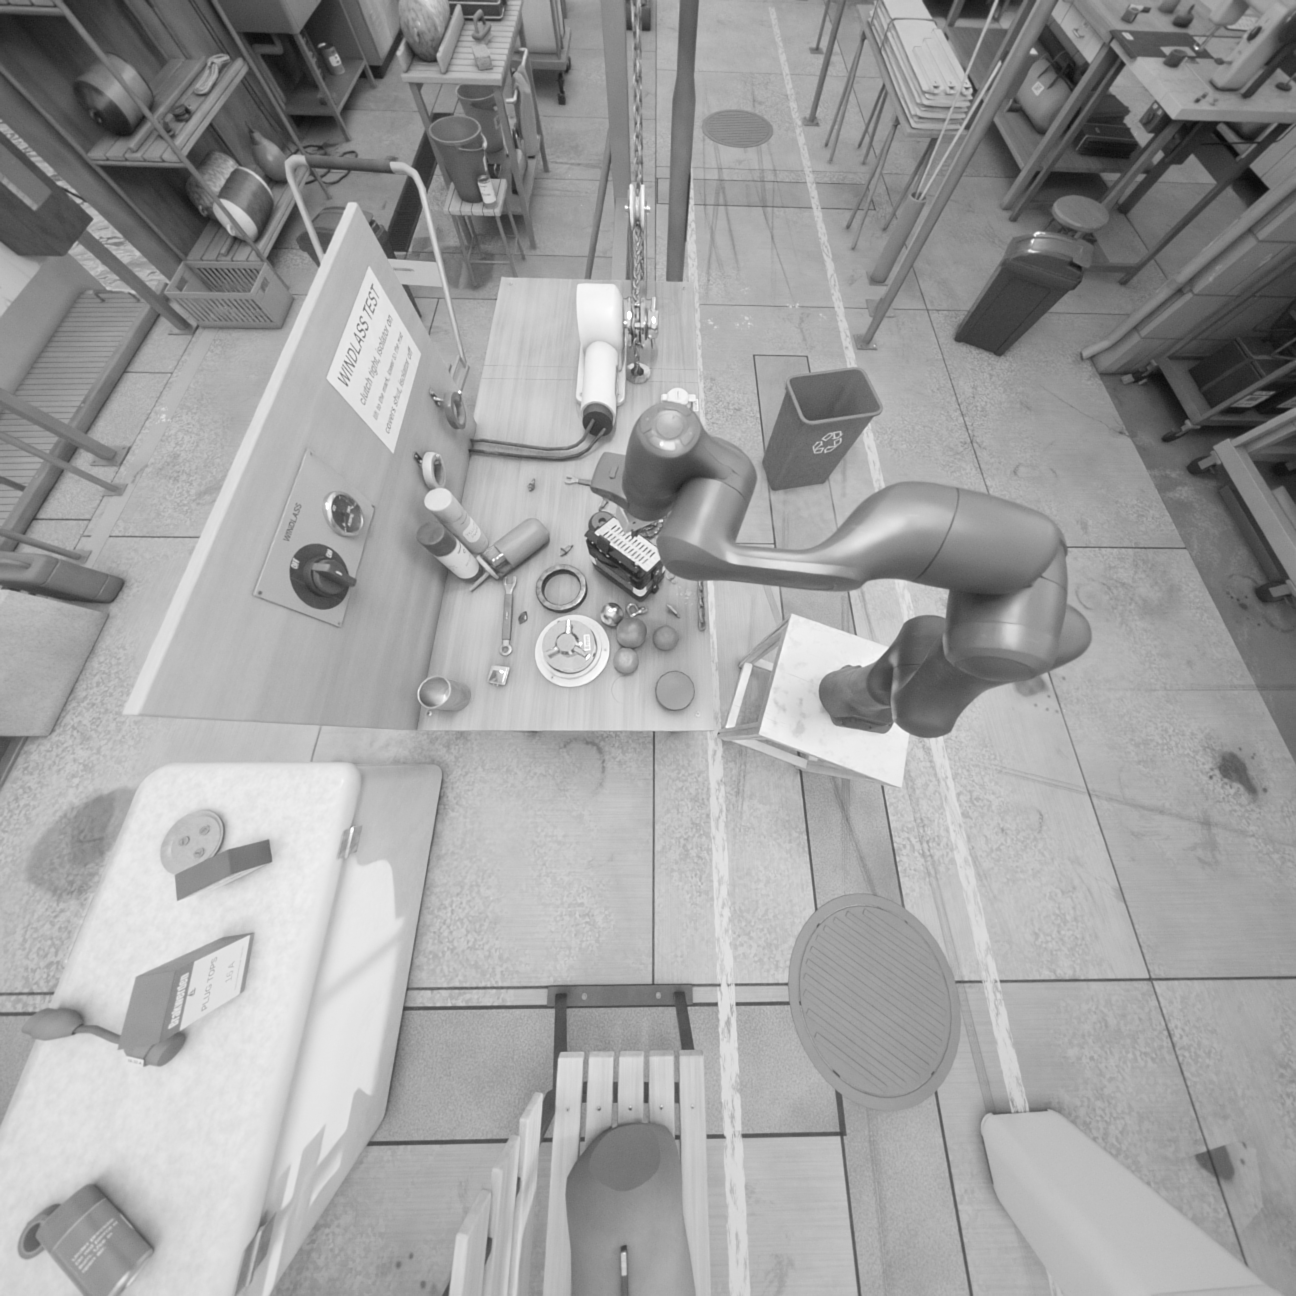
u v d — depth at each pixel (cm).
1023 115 305.8
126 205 214.0
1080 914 148.2
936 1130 127.4
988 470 217.0
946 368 243.4
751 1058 132.3
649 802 157.7
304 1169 93.1
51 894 143.2
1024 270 208.0
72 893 143.4
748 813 157.2
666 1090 95.7
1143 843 156.8
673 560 45.0
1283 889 152.5
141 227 220.3
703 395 230.4
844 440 177.7
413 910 137.3
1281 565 200.4
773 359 241.6
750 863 151.4
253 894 93.8
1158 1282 86.8
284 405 55.1
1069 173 319.2
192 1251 74.7
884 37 241.2
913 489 38.9
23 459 221.7
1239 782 165.3
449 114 328.3
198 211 247.9
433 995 136.0
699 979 139.1
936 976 140.5
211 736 162.3
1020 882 151.3
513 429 115.7
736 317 253.5
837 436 173.8
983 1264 117.8
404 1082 128.4
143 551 189.4
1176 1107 130.6
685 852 152.2
